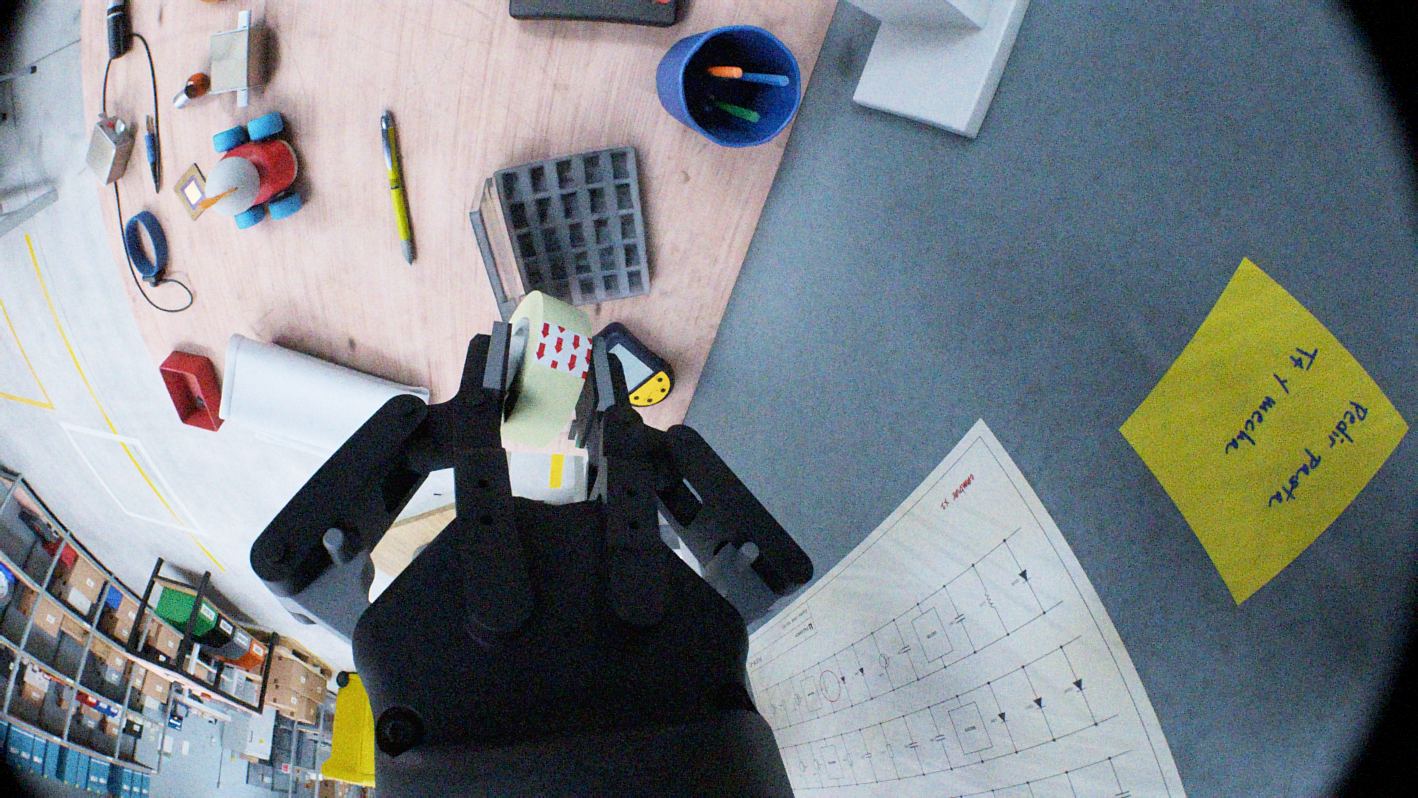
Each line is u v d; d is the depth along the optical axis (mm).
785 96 247
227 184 184
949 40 158
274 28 171
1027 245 145
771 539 110
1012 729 116
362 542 74
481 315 398
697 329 463
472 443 97
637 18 236
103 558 1528
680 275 416
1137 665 79
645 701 68
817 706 239
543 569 82
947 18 145
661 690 71
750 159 350
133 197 187
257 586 2026
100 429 943
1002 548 147
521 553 75
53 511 1050
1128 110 89
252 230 270
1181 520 78
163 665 1187
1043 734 102
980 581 154
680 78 216
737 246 406
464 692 57
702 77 292
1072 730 91
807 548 284
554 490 1818
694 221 381
